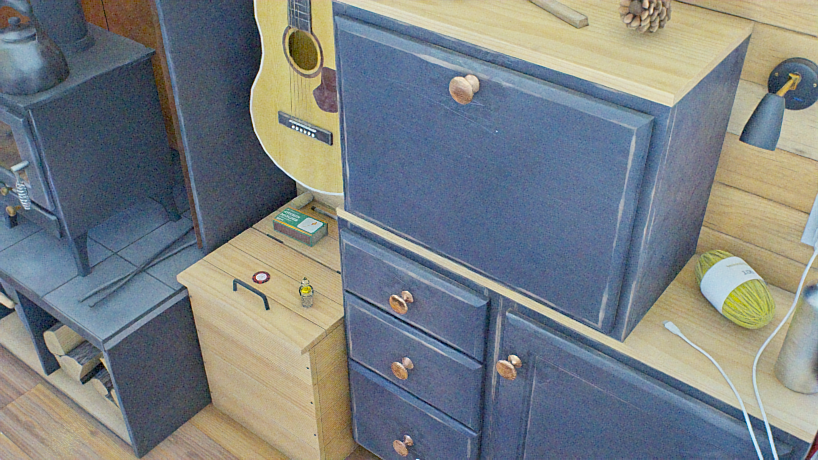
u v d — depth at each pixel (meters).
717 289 1.321
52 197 1.825
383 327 1.653
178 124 1.792
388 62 1.292
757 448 1.167
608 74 1.087
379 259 1.552
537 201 1.242
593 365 1.339
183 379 2.051
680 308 1.368
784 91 1.156
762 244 1.390
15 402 2.176
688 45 1.154
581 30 1.193
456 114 1.257
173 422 2.082
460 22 1.215
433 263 1.494
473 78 1.199
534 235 1.280
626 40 1.167
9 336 2.296
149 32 2.135
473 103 1.226
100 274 1.961
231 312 1.803
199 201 1.867
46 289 1.920
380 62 1.302
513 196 1.267
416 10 1.249
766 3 1.198
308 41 1.754
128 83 1.848
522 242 1.303
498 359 1.512
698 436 1.273
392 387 1.748
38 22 1.663
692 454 1.312
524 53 1.152
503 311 1.440
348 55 1.339
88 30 1.882
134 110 1.888
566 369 1.388
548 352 1.390
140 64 1.854
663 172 1.133
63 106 1.740
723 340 1.310
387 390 1.758
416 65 1.259
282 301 1.813
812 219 1.309
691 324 1.339
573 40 1.167
